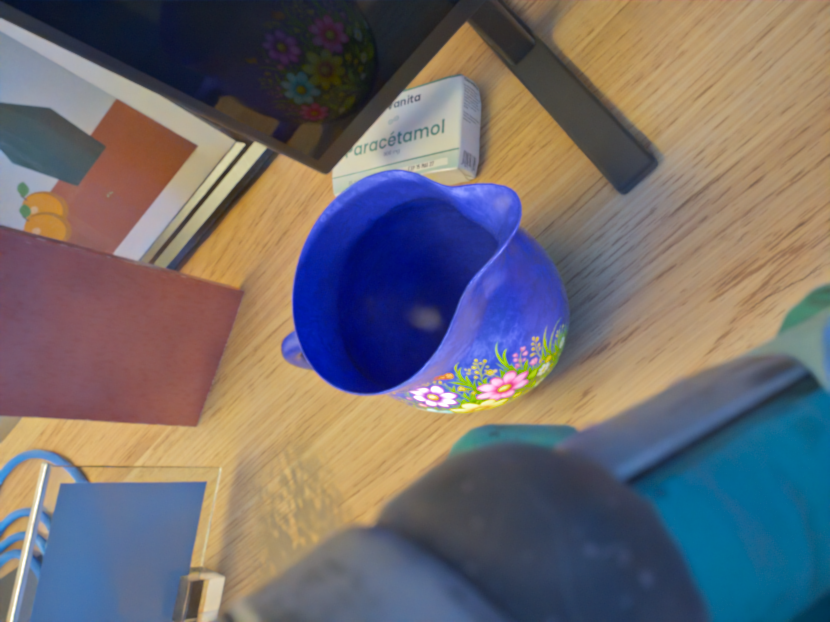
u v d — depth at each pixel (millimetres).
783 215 314
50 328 421
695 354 325
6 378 410
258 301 511
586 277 364
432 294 390
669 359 331
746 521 51
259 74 327
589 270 364
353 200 314
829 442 57
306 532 442
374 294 364
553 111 383
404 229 355
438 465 53
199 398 519
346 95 360
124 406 474
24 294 404
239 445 494
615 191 363
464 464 51
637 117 364
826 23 318
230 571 475
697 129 344
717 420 57
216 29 300
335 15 322
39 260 405
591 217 369
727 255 325
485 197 263
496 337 284
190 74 311
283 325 491
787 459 55
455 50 446
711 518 50
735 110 335
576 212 374
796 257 307
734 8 345
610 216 362
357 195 312
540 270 304
